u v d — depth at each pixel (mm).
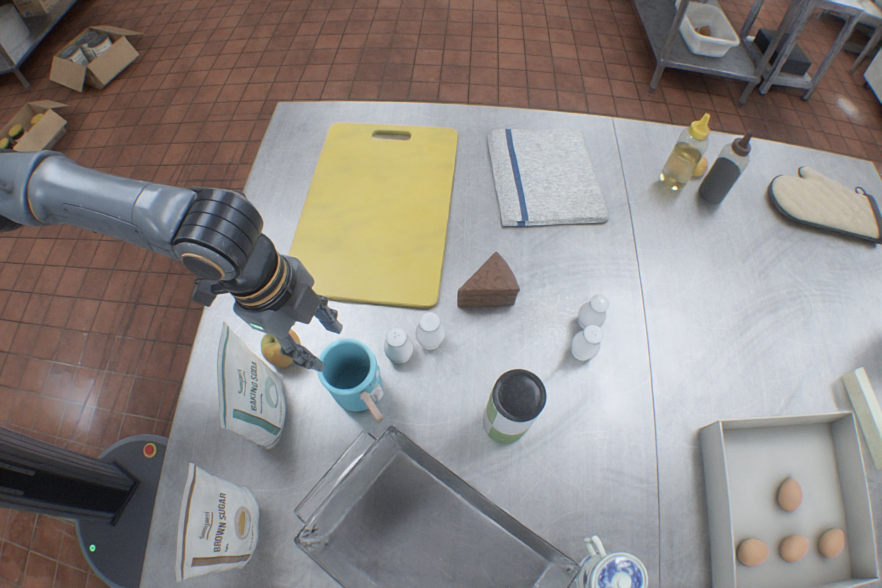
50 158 392
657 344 830
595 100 2443
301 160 1055
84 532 1244
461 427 773
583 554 670
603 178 1012
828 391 766
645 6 2533
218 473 740
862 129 2407
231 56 2736
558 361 822
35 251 2085
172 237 389
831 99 2534
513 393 641
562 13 2868
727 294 872
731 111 2427
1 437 842
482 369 819
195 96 2564
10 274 2024
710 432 713
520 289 889
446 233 947
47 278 2004
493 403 636
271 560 675
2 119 2660
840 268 894
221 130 2407
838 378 777
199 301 508
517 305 874
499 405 634
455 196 994
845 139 2353
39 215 393
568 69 2571
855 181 1018
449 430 772
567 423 770
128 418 1685
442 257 911
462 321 862
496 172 1009
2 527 1449
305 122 1115
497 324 858
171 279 1978
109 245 2079
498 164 1007
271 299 463
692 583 634
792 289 873
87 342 1841
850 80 2657
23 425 1658
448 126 1092
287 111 1137
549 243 935
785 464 707
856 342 810
